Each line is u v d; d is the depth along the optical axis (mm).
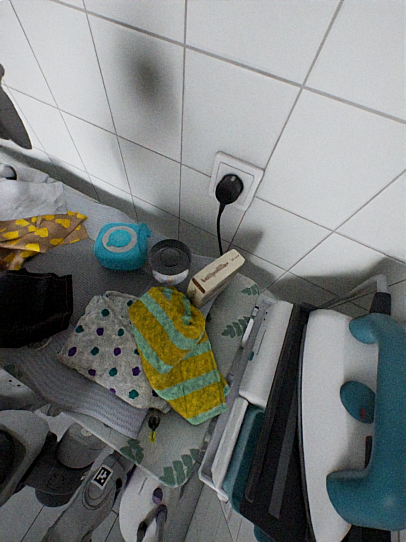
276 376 281
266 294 573
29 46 320
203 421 299
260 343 346
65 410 293
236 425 283
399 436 152
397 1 147
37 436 376
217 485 250
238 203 352
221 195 310
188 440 293
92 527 283
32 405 517
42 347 320
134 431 290
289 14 175
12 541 752
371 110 196
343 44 174
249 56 208
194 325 295
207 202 400
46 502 366
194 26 210
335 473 190
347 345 251
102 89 317
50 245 409
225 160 301
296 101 218
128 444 283
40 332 310
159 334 293
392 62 169
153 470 273
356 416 206
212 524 672
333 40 175
